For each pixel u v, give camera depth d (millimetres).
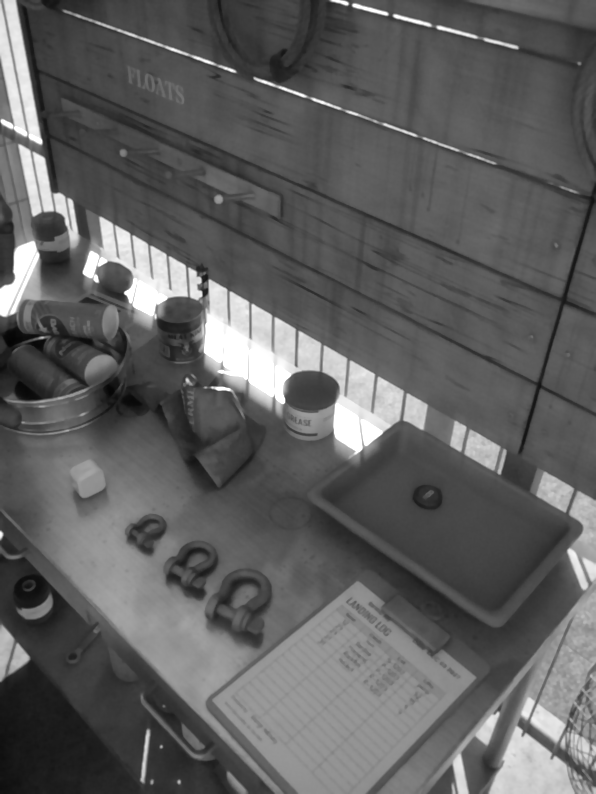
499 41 991
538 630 1116
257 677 1042
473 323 1227
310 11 1119
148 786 1567
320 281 1436
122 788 1788
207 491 1308
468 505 1294
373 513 1274
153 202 1707
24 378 1458
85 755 1845
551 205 1041
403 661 1066
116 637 1113
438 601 1142
